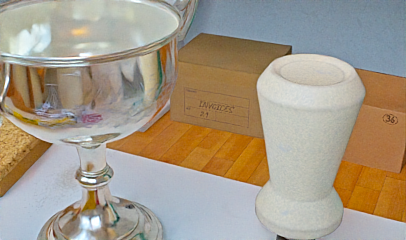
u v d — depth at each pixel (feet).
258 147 7.053
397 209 5.994
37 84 1.213
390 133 6.391
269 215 1.451
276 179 1.424
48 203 1.849
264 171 6.595
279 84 1.283
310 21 8.217
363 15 7.877
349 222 1.775
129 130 1.351
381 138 6.466
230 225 1.759
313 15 8.161
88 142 1.336
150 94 1.309
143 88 1.286
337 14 8.016
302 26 8.297
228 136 7.280
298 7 8.199
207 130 7.410
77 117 1.249
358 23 7.952
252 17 8.550
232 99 7.141
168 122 7.588
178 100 7.447
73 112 1.241
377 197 6.174
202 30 8.983
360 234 1.726
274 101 1.284
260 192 1.520
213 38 7.861
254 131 7.223
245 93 7.034
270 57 7.288
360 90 1.300
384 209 5.992
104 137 1.326
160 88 1.333
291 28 8.377
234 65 7.060
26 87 1.224
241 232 1.730
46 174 1.992
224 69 6.980
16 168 1.926
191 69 7.152
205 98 7.279
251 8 8.494
